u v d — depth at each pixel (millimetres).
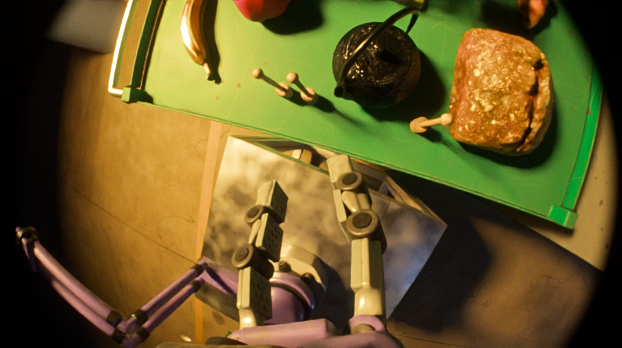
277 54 310
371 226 76
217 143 1211
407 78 237
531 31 224
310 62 304
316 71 305
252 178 435
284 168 418
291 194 424
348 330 52
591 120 213
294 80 208
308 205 422
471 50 214
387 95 249
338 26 286
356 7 276
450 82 271
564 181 252
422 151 296
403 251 402
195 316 1539
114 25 1090
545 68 178
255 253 92
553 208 260
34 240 195
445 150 289
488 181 283
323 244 431
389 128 300
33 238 194
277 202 122
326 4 283
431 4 253
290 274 369
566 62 217
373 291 62
